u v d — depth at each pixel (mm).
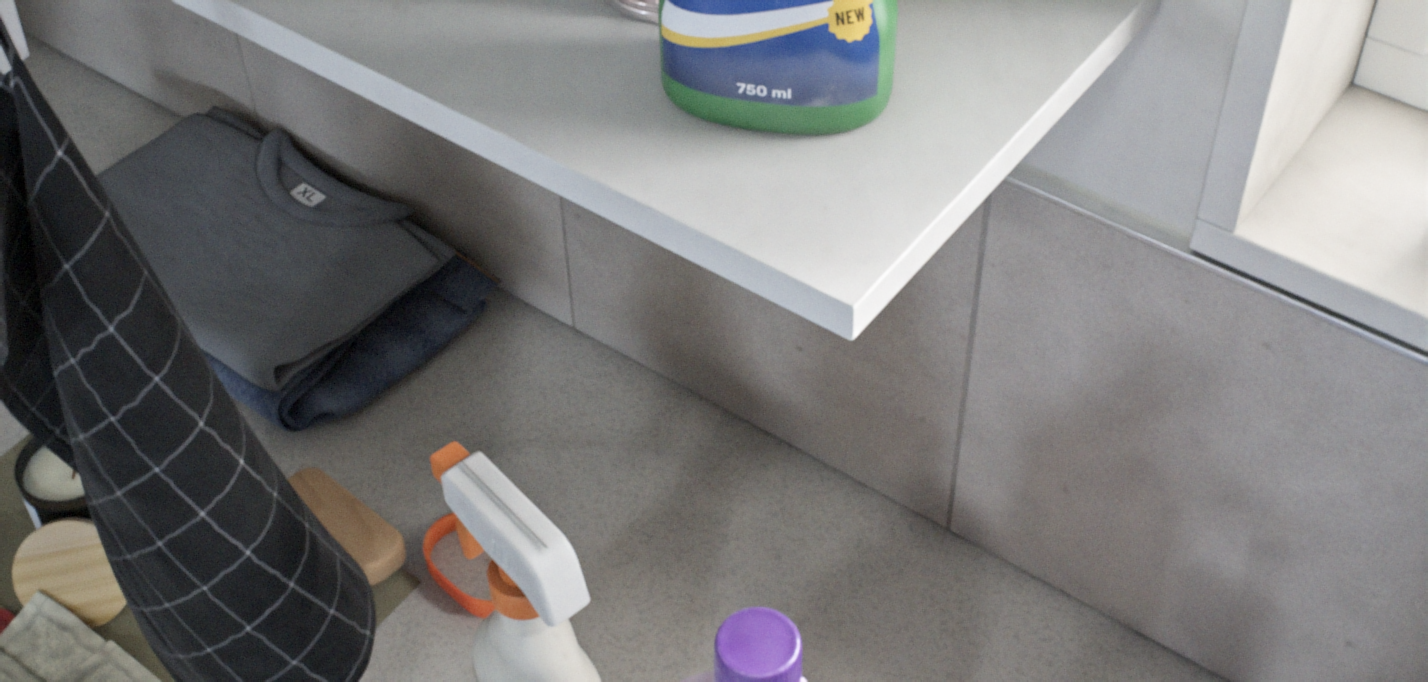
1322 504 930
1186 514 998
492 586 877
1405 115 915
